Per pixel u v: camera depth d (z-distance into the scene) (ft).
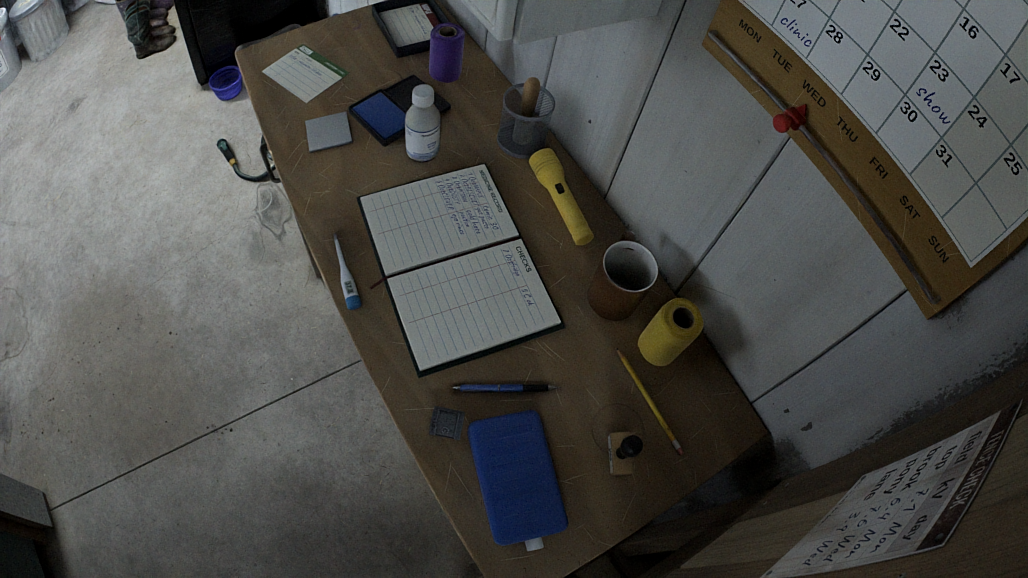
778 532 1.793
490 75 3.389
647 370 2.646
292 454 5.007
